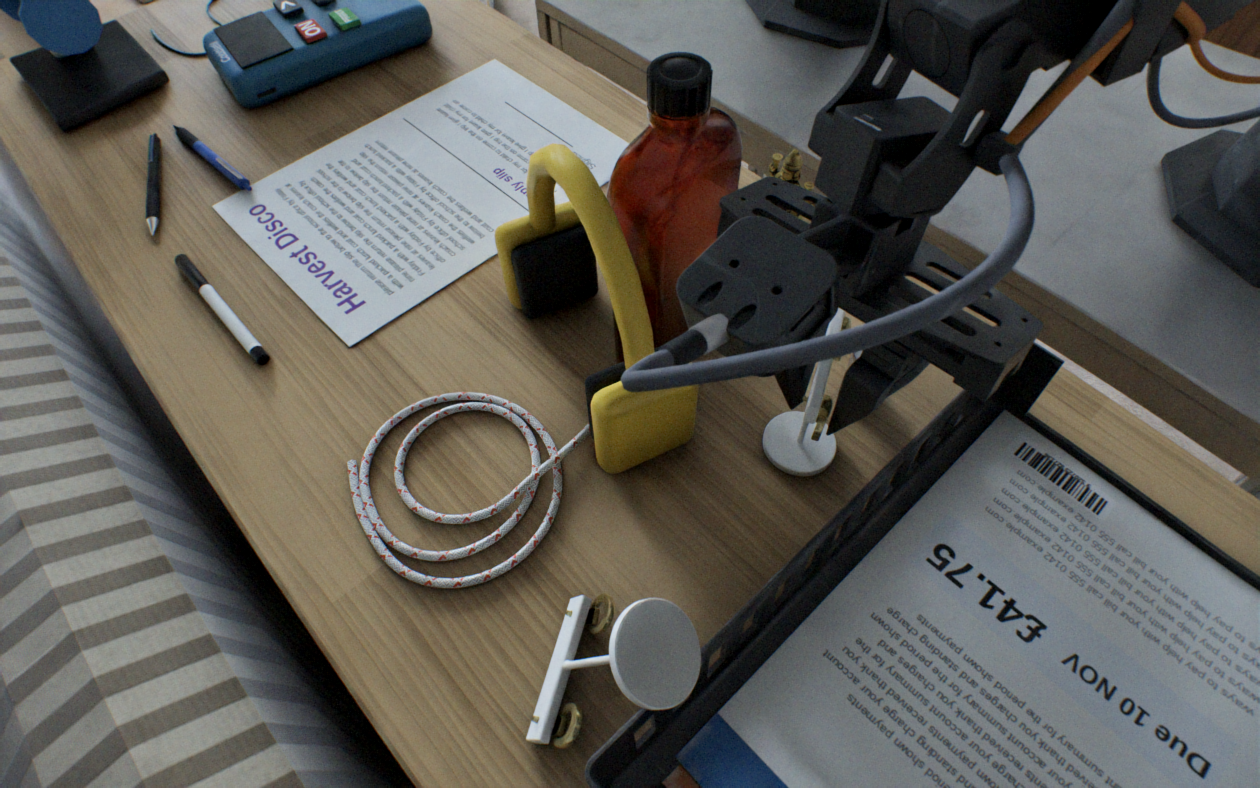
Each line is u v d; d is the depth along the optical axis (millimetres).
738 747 374
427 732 387
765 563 437
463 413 501
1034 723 377
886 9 287
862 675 394
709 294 277
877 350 343
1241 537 439
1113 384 590
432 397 503
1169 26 254
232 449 488
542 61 744
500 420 498
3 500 468
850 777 365
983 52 252
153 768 378
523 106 699
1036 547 433
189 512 572
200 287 559
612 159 653
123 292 571
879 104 300
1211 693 382
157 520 512
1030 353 453
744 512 456
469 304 558
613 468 459
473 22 789
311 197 628
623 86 837
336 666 408
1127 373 575
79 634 417
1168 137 698
